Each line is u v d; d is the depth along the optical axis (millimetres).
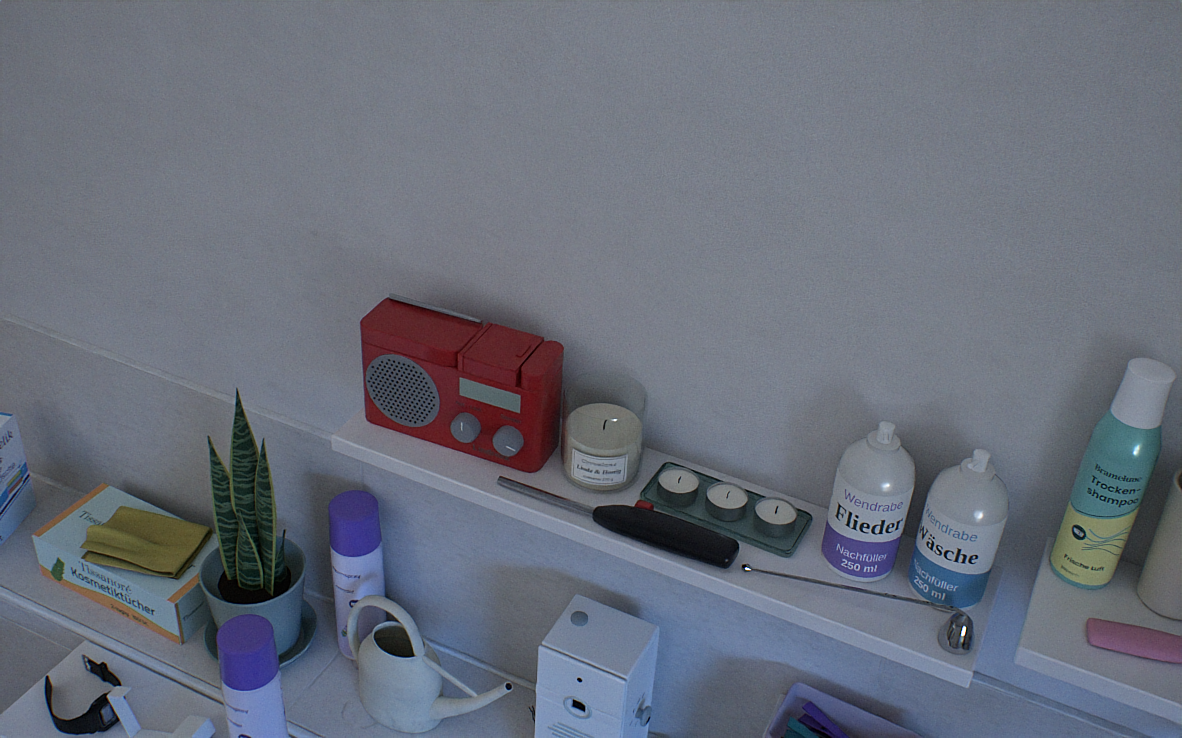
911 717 1233
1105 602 1011
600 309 1172
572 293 1177
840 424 1115
